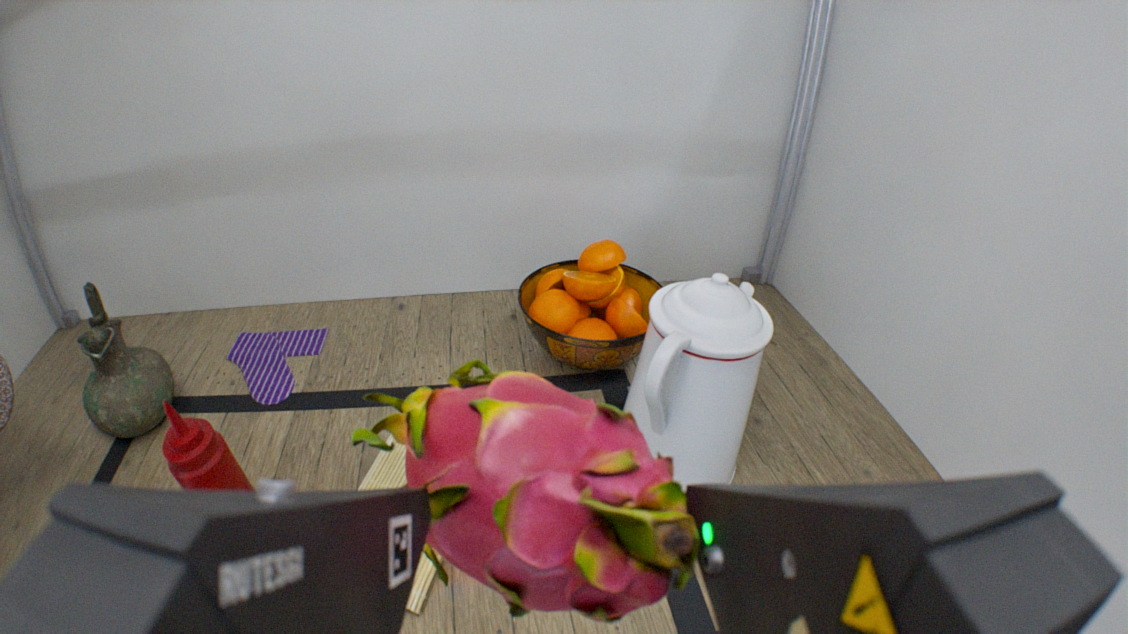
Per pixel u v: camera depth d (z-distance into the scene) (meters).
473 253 0.781
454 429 0.138
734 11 0.630
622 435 0.134
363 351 0.668
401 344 0.688
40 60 0.405
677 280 0.890
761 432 0.575
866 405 0.618
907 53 0.500
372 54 0.578
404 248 0.751
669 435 0.442
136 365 0.467
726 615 0.087
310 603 0.054
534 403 0.141
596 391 0.630
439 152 0.678
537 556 0.108
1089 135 0.280
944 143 0.473
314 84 0.581
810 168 0.750
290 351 0.651
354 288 0.771
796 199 0.800
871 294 0.636
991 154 0.408
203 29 0.491
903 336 0.576
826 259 0.735
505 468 0.121
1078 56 0.267
